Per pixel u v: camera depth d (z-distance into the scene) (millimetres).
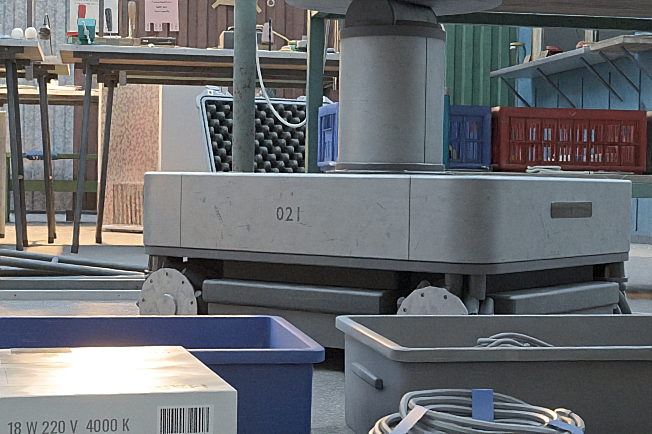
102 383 895
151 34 8174
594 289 1958
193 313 1977
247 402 1150
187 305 1984
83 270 2952
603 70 6699
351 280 1846
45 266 2936
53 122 8075
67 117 8094
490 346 1292
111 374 937
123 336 1402
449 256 1702
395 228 1750
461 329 1471
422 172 1982
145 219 2030
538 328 1487
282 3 8301
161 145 6301
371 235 1773
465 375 1185
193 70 5096
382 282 1815
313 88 3489
